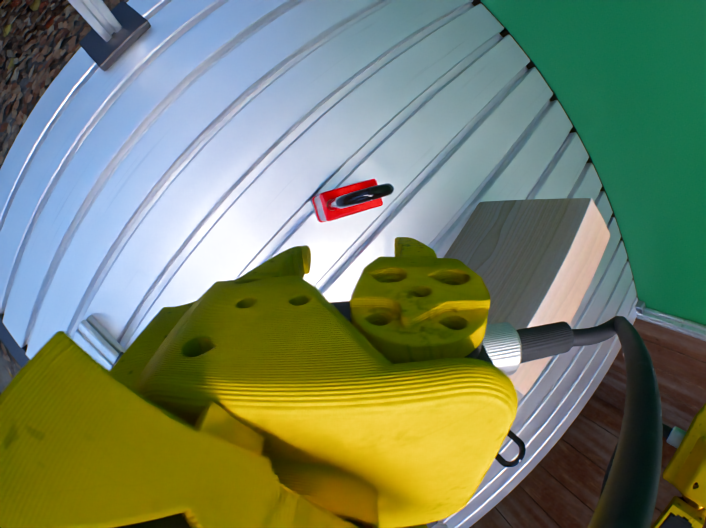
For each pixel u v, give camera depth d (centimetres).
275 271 8.9
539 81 27.1
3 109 54.7
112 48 15.0
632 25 12.2
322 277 24.3
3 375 65.0
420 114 24.1
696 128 13.3
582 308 33.9
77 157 16.9
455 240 26.5
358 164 24.1
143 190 19.4
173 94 19.1
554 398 35.6
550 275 14.9
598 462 97.3
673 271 28.0
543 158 28.4
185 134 19.6
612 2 12.0
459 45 24.0
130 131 18.2
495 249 20.8
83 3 8.7
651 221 27.6
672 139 17.3
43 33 54.1
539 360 15.2
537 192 28.8
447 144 25.2
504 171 27.2
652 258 31.2
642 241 31.4
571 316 15.5
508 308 16.5
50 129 15.7
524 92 26.7
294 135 23.0
